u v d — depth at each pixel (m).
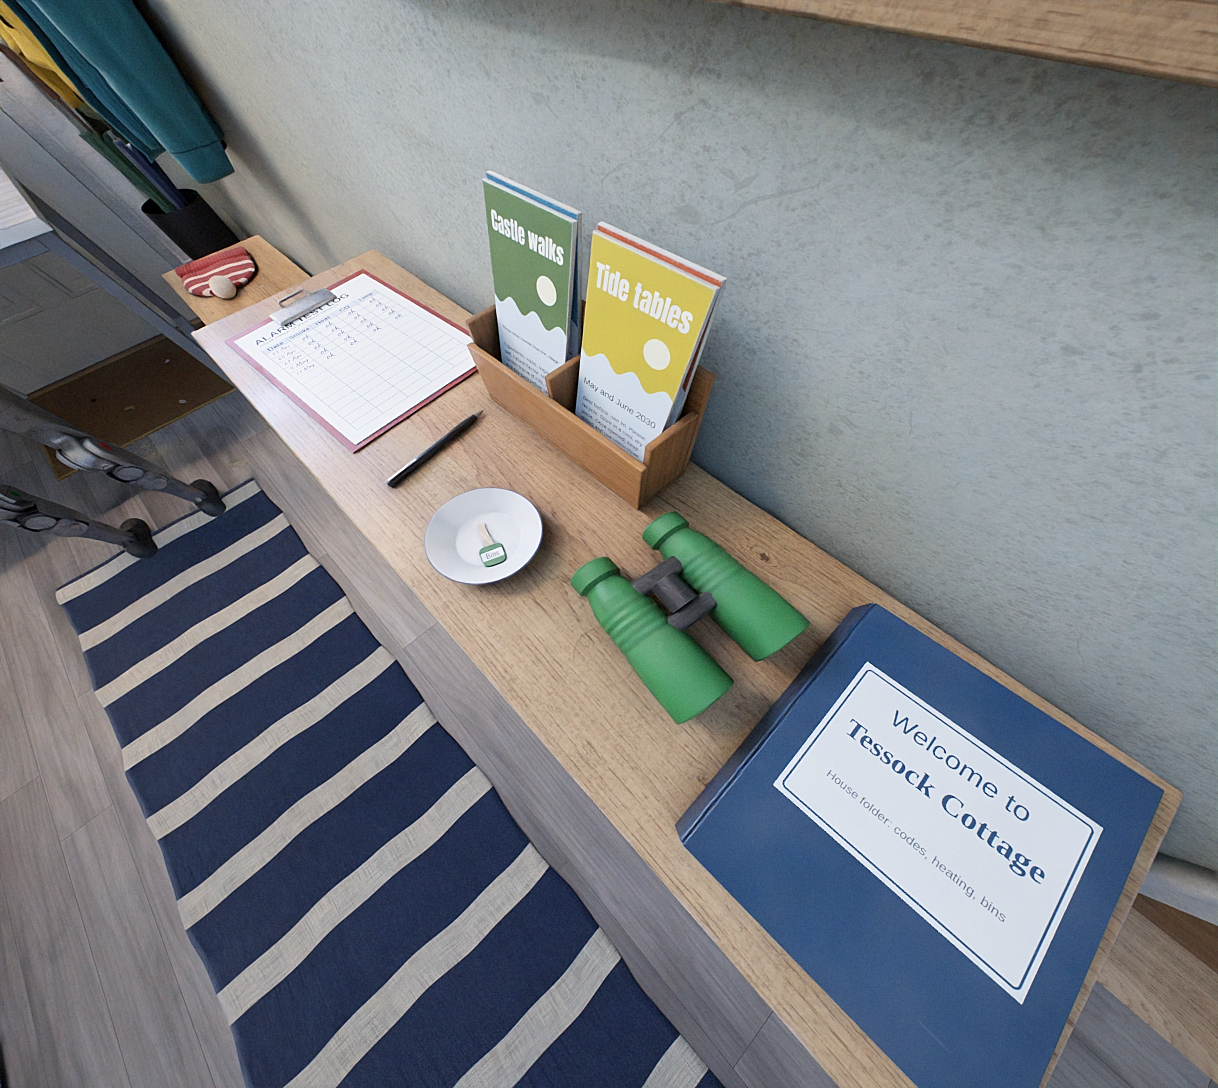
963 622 0.338
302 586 1.231
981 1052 0.205
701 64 0.191
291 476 1.433
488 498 0.391
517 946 0.834
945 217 0.170
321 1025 0.795
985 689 0.281
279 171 0.771
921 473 0.265
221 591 1.238
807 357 0.263
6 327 1.534
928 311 0.198
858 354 0.238
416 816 0.946
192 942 0.864
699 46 0.187
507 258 0.324
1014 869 0.237
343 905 0.879
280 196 0.897
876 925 0.229
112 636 1.190
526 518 0.381
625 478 0.354
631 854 0.896
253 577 1.254
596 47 0.218
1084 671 0.287
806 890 0.237
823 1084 0.731
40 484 1.477
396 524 0.403
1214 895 0.331
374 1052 0.775
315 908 0.879
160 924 0.884
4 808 1.002
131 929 0.882
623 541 0.381
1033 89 0.133
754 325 0.274
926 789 0.256
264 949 0.852
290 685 1.098
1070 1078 0.719
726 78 0.188
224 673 1.123
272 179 0.844
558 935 0.837
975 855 0.240
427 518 0.404
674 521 0.342
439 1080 0.755
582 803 0.944
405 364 0.504
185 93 0.681
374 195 0.549
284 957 0.845
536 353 0.376
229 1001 0.819
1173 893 0.385
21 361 1.618
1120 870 0.234
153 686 1.116
